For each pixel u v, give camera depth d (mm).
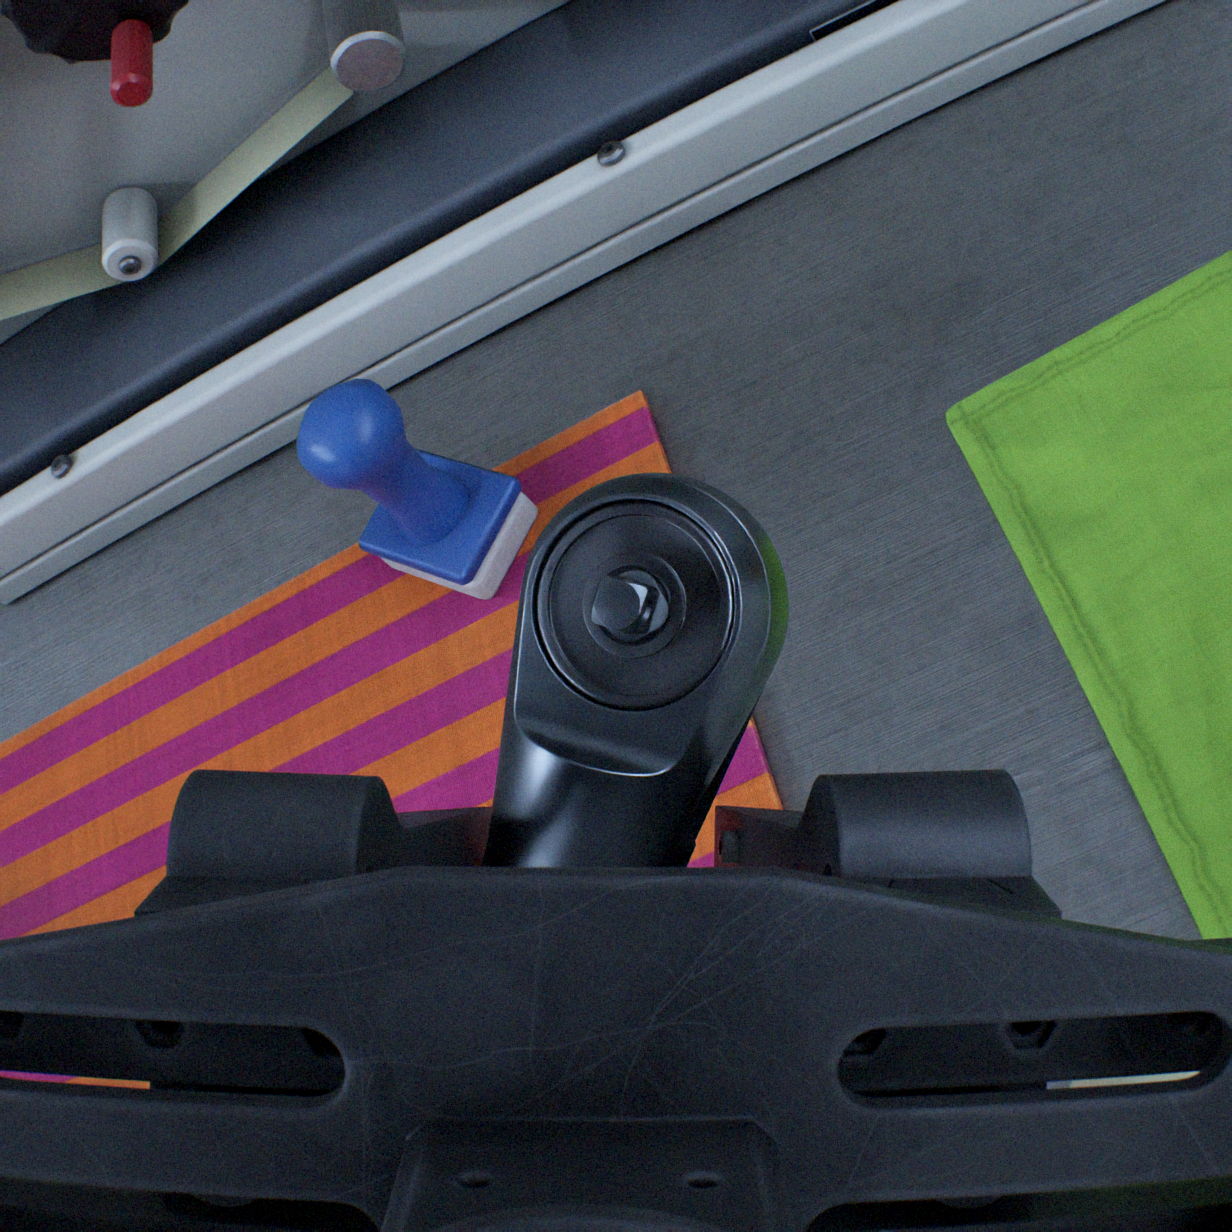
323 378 513
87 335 542
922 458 427
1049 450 410
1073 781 371
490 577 457
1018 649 392
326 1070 142
